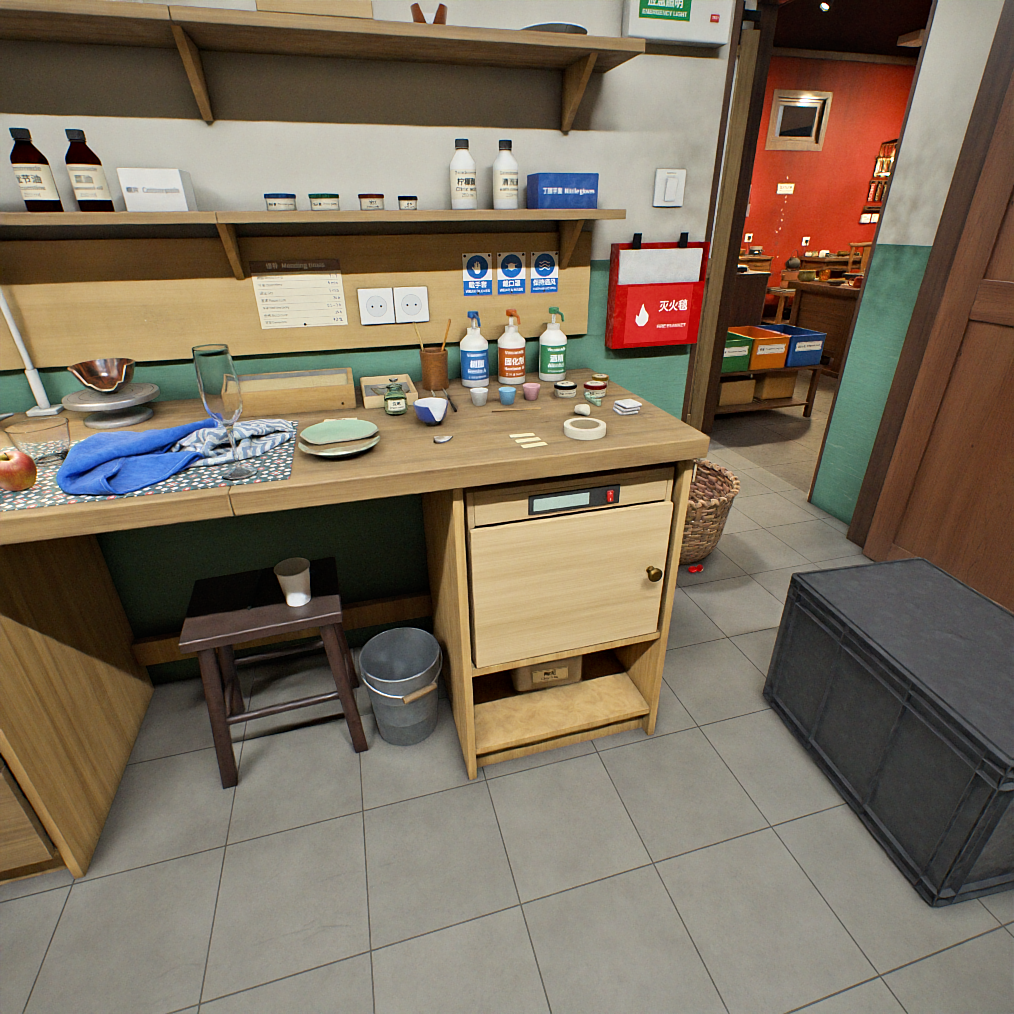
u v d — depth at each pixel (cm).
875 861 123.6
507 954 108.6
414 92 127.2
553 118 136.8
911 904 115.8
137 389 126.6
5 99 110.0
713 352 343.5
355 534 169.6
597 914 114.7
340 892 118.9
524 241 145.1
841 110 615.2
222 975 106.0
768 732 154.7
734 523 260.0
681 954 108.3
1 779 104.7
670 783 141.0
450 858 125.0
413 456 105.6
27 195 108.6
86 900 117.9
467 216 125.2
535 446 109.4
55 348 127.7
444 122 131.1
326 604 133.2
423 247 139.4
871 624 129.3
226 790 140.4
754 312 404.9
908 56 605.4
